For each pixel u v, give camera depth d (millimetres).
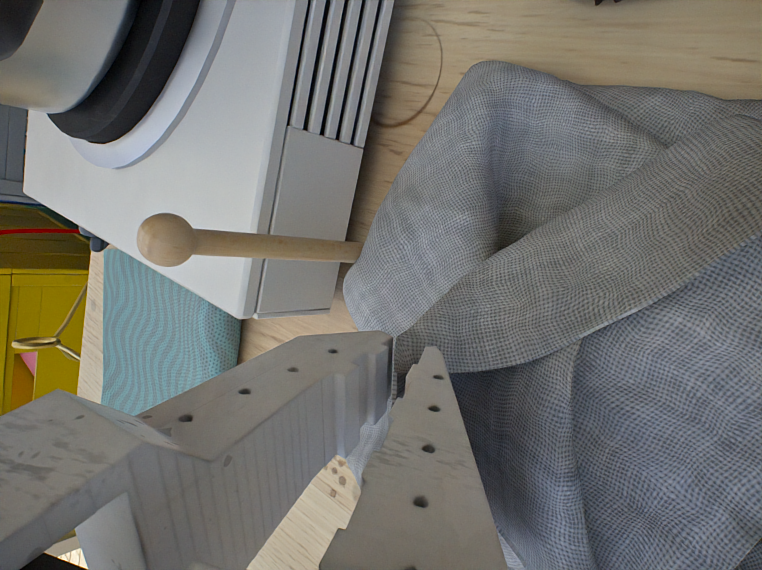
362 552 52
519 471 101
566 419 93
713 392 88
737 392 86
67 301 846
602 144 135
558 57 158
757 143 87
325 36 168
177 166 199
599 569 101
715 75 132
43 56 172
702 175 93
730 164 89
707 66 133
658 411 93
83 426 53
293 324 244
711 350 87
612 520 97
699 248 84
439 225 140
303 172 177
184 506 59
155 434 61
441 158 141
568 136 142
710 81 132
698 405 90
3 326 782
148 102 197
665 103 133
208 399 75
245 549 73
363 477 62
